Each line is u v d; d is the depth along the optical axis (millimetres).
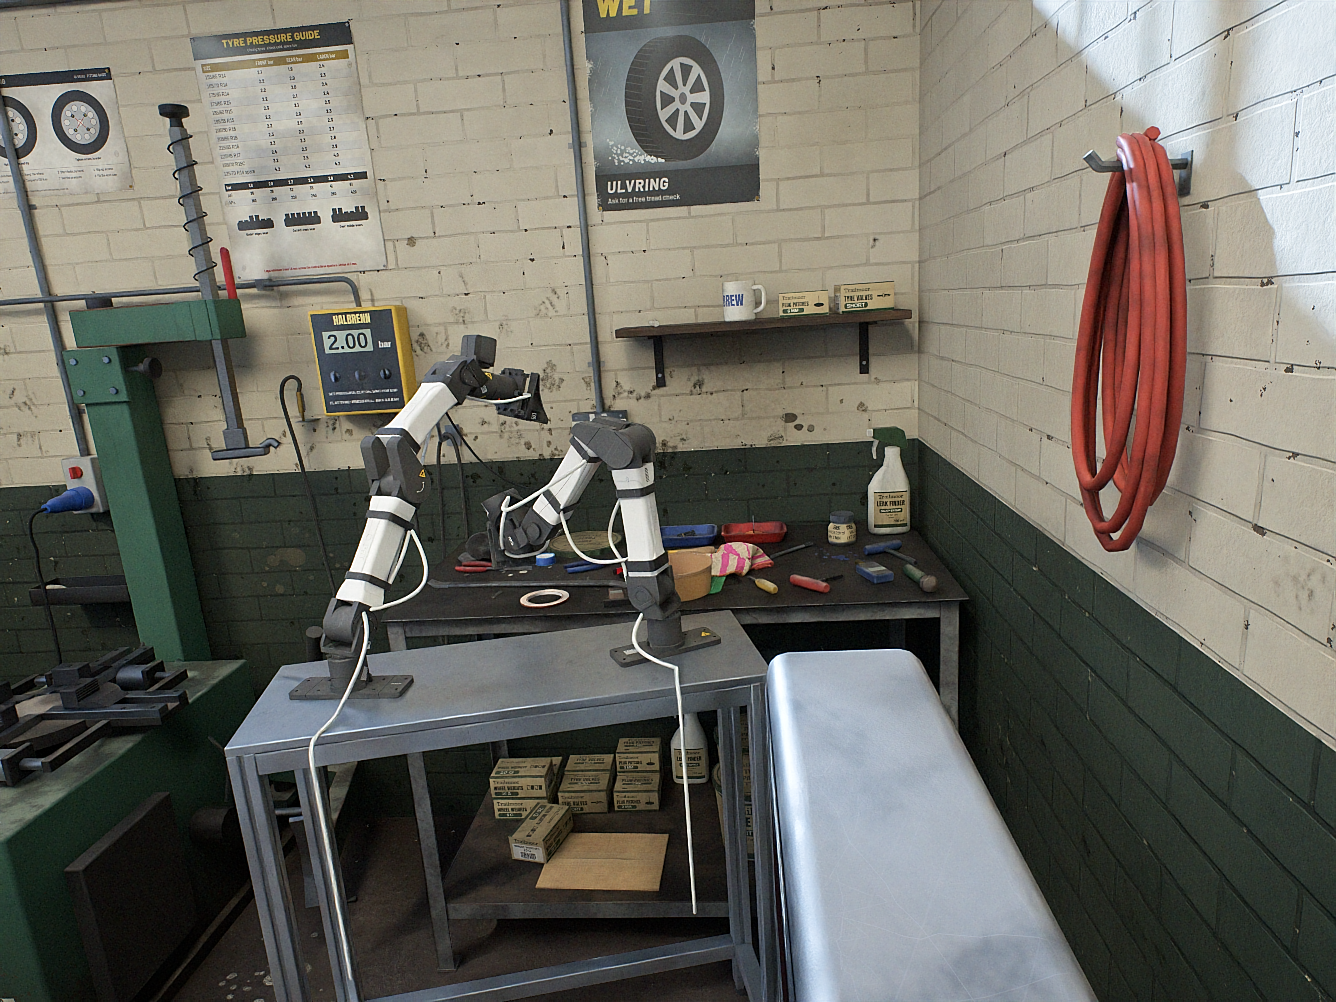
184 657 2404
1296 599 738
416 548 2434
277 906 1360
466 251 2222
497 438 2338
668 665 1429
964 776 277
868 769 284
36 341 2366
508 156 2157
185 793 2100
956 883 228
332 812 2084
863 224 2135
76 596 2382
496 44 2096
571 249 2201
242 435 2189
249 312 2303
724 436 2291
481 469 2363
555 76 2104
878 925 215
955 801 264
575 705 1367
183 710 2106
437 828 2584
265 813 1323
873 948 207
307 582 2484
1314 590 714
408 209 2207
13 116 2220
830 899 225
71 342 2359
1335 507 684
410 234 2222
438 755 2593
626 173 2144
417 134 2160
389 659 1582
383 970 2037
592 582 1915
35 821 1664
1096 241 948
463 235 2212
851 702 331
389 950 2099
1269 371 759
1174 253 836
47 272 2316
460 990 1781
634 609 1758
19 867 1625
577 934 2107
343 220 2221
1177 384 851
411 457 1496
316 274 2262
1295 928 764
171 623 2376
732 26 2046
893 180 2105
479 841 2209
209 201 2239
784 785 285
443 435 2284
